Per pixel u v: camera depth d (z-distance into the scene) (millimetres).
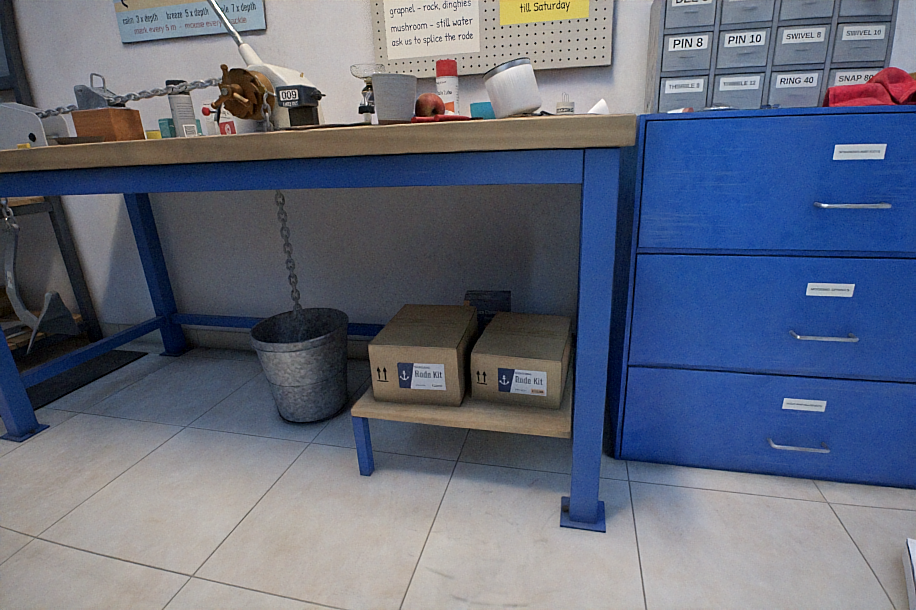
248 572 919
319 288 1798
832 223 916
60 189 1038
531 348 1120
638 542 954
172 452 1304
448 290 1677
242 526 1035
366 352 1833
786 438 1080
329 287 1787
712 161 930
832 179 891
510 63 814
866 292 941
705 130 915
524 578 886
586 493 977
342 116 1558
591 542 959
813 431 1060
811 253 947
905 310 935
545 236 1534
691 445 1141
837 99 946
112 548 983
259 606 848
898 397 993
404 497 1107
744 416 1087
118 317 2097
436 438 1329
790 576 861
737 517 1004
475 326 1313
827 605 801
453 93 1339
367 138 816
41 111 1377
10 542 996
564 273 1560
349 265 1736
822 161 886
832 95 945
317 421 1412
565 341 1152
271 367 1330
